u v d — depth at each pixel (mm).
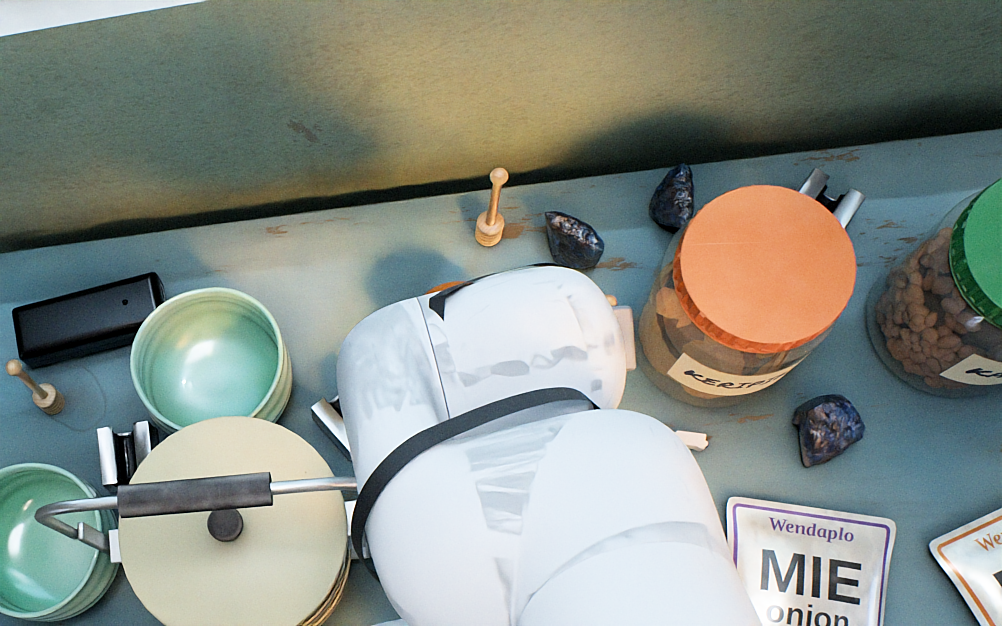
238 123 825
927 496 782
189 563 712
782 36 734
